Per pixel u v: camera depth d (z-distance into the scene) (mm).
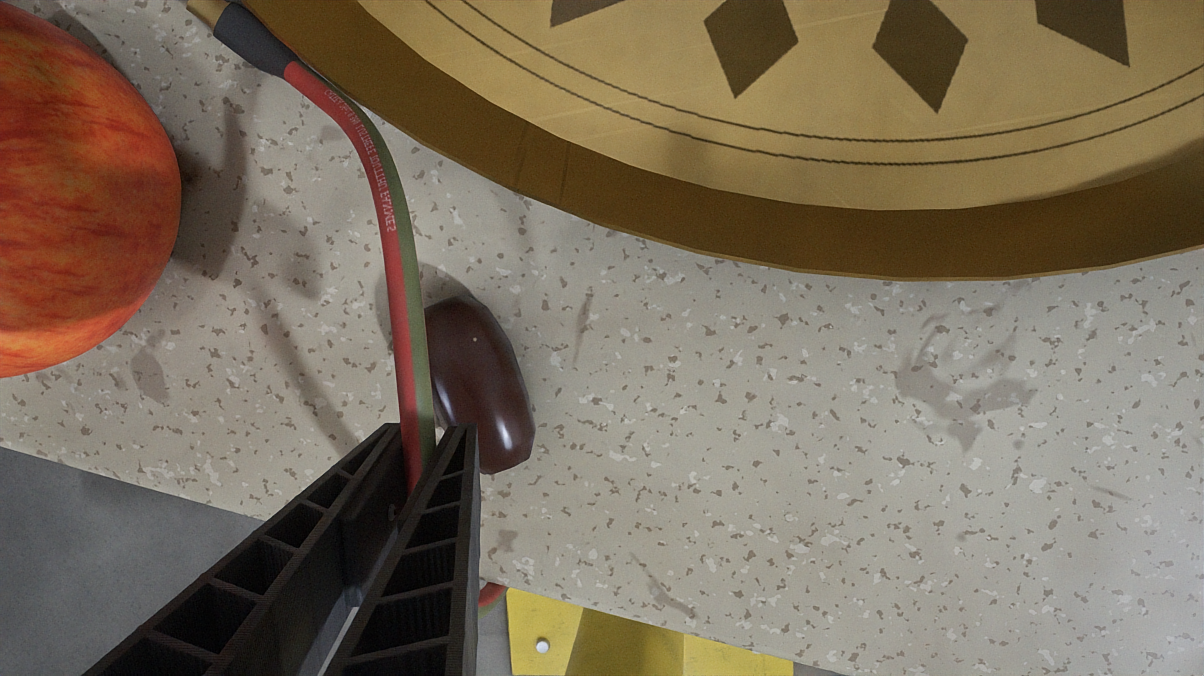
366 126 143
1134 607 176
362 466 118
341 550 106
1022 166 162
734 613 185
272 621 85
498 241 178
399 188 133
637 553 185
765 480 180
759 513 181
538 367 182
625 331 178
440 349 166
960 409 174
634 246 176
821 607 183
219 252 185
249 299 186
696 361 178
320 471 190
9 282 133
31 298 138
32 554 1230
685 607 186
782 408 177
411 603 86
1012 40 159
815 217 164
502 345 170
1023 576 177
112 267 150
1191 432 169
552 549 187
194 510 1191
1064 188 161
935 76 161
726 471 181
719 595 185
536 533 187
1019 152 161
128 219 150
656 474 182
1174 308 166
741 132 166
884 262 154
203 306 187
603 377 180
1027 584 177
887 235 160
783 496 180
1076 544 175
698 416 179
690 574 185
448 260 180
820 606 183
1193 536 172
